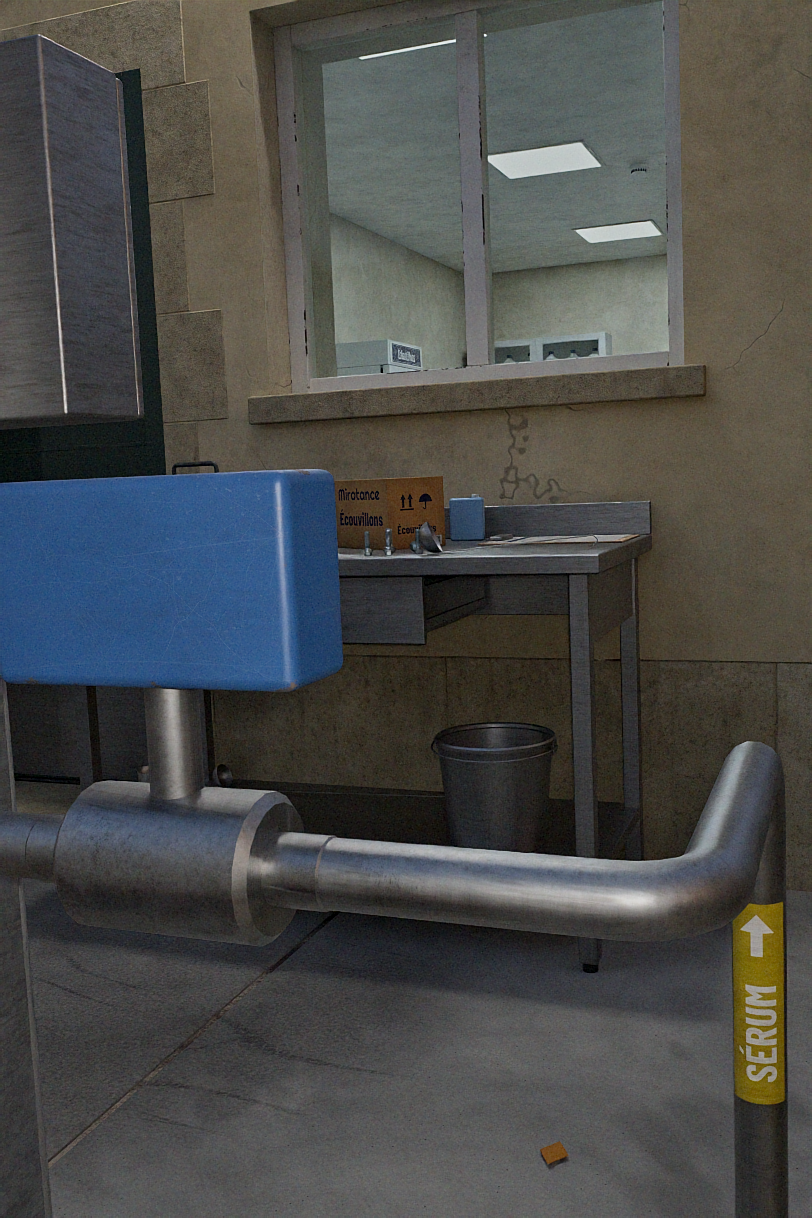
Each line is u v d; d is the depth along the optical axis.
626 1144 1.772
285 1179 1.721
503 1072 2.000
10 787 0.945
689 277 2.725
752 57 2.621
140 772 2.885
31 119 0.867
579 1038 2.108
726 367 2.719
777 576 2.732
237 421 3.198
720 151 2.669
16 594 0.681
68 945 2.641
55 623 0.673
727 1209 1.608
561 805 2.874
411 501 2.642
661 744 2.878
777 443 2.698
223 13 3.073
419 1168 1.734
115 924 0.689
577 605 2.291
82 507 0.657
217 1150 1.803
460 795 2.518
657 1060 2.018
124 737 4.019
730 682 2.800
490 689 3.023
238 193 3.117
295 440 3.142
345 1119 1.875
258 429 3.178
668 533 2.812
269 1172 1.740
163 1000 2.338
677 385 2.725
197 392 3.229
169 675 0.649
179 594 0.641
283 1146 1.806
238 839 0.647
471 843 2.526
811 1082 1.926
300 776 3.257
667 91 2.818
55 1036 2.204
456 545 2.685
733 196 2.670
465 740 2.700
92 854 0.674
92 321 0.915
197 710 0.691
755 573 2.749
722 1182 1.669
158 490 0.638
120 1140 1.843
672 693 2.853
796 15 2.579
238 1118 1.892
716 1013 2.181
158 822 0.670
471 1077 1.988
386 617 2.446
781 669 2.753
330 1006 2.279
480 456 2.960
